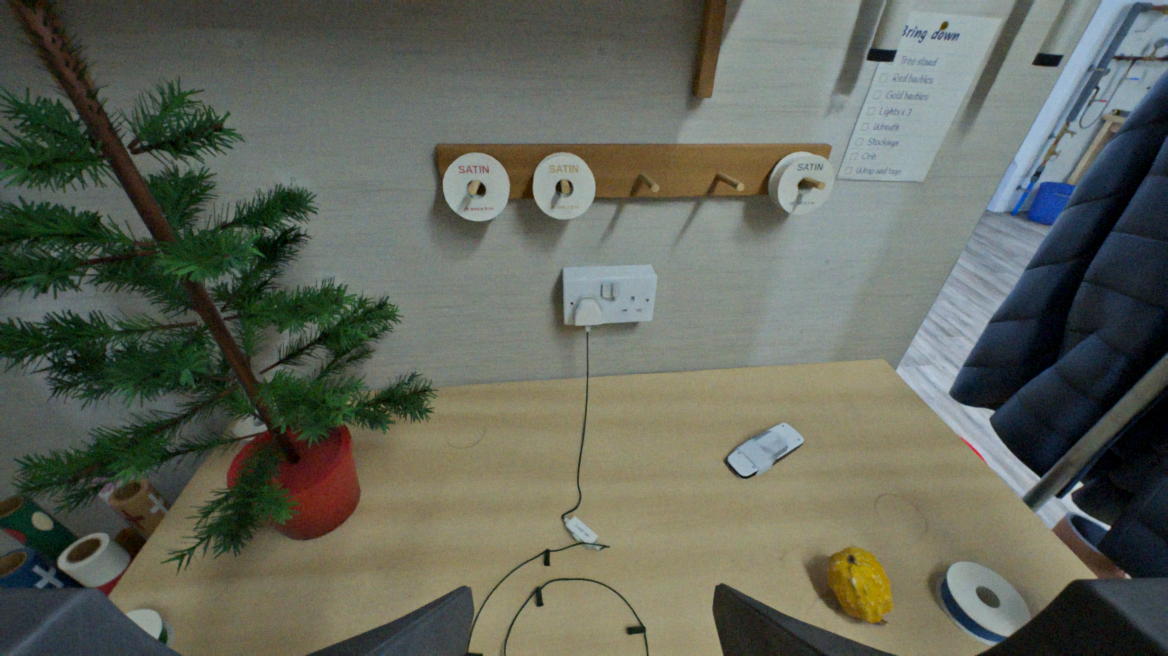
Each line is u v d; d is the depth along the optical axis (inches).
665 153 23.76
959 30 22.64
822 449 28.32
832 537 23.62
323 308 15.76
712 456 27.62
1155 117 22.78
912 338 35.41
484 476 25.97
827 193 24.43
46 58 11.76
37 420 29.54
